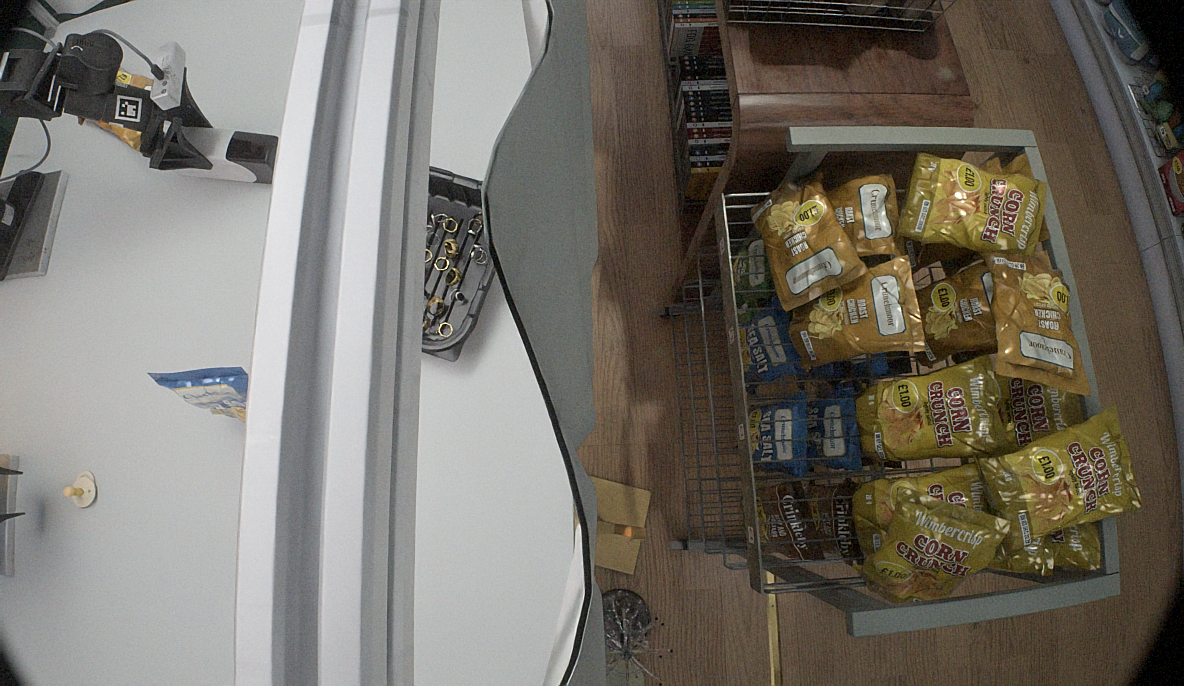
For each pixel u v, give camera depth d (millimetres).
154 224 831
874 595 1398
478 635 687
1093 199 1621
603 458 1501
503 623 689
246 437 76
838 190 800
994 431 671
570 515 715
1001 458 641
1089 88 1701
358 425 75
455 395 755
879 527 735
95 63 567
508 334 771
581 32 376
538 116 96
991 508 647
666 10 1497
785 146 848
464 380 759
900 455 746
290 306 80
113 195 848
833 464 866
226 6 926
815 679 1358
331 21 91
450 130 845
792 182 812
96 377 779
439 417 749
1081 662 1322
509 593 697
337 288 81
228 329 787
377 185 83
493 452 736
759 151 854
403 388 89
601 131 1719
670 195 1663
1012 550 624
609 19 1813
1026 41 1762
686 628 1399
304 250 82
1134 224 1588
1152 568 1363
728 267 843
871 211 765
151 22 929
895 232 752
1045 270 645
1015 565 641
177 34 918
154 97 620
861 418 787
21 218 815
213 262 812
